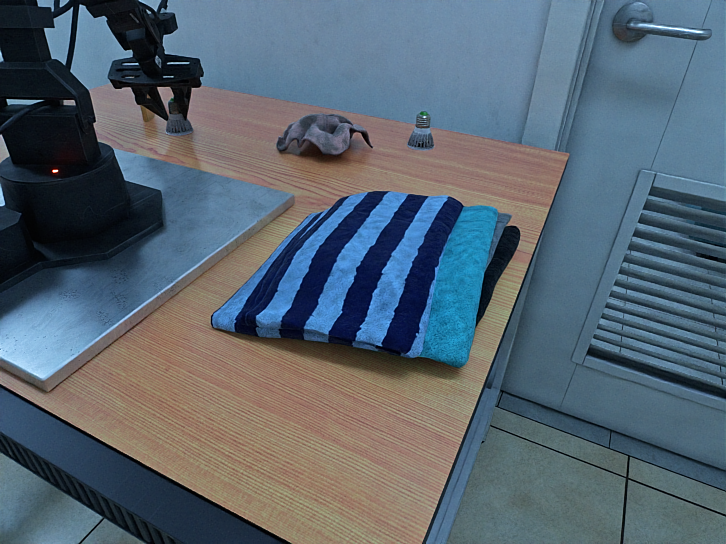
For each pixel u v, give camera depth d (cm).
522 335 133.9
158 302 51.1
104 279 52.4
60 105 55.1
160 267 54.5
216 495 35.0
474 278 48.6
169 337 47.9
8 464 122.4
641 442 134.5
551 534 113.1
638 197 103.0
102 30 139.1
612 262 112.4
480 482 123.5
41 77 50.8
